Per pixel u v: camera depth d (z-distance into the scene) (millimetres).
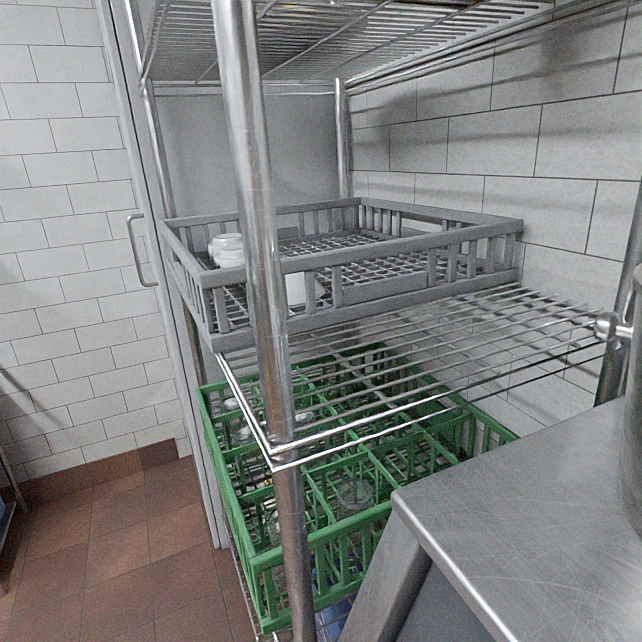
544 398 703
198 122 1002
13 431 1577
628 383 311
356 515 608
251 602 1270
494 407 818
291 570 414
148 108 896
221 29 248
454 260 618
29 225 1396
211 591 1310
